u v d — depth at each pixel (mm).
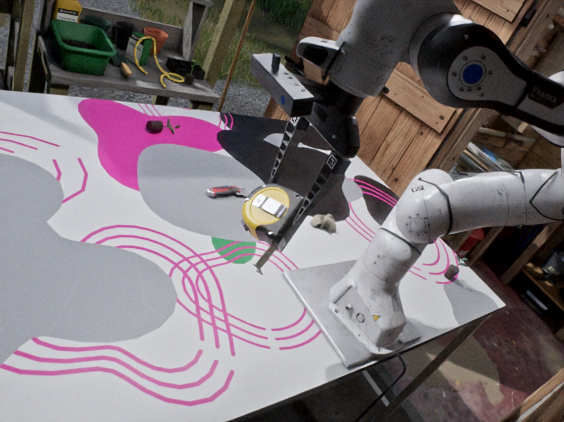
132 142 1301
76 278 843
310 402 1944
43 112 1232
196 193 1232
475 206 839
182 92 1883
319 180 663
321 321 1016
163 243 1023
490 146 3506
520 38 1644
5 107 1175
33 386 649
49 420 620
